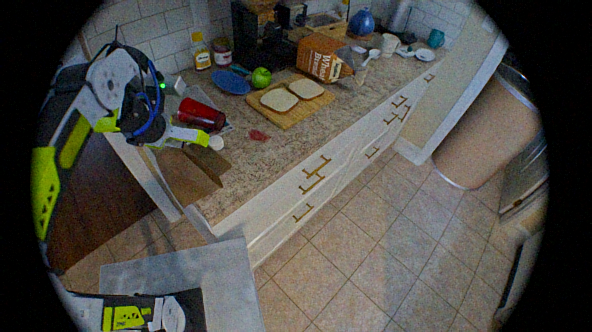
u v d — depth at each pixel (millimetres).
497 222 1645
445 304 1268
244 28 802
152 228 1404
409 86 1102
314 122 740
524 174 1589
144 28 661
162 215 1463
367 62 1002
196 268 558
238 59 913
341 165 1146
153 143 367
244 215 655
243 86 816
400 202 1683
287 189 776
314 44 802
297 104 760
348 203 1640
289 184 759
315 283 1303
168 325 372
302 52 845
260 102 736
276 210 859
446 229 1577
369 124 1007
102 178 1582
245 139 669
